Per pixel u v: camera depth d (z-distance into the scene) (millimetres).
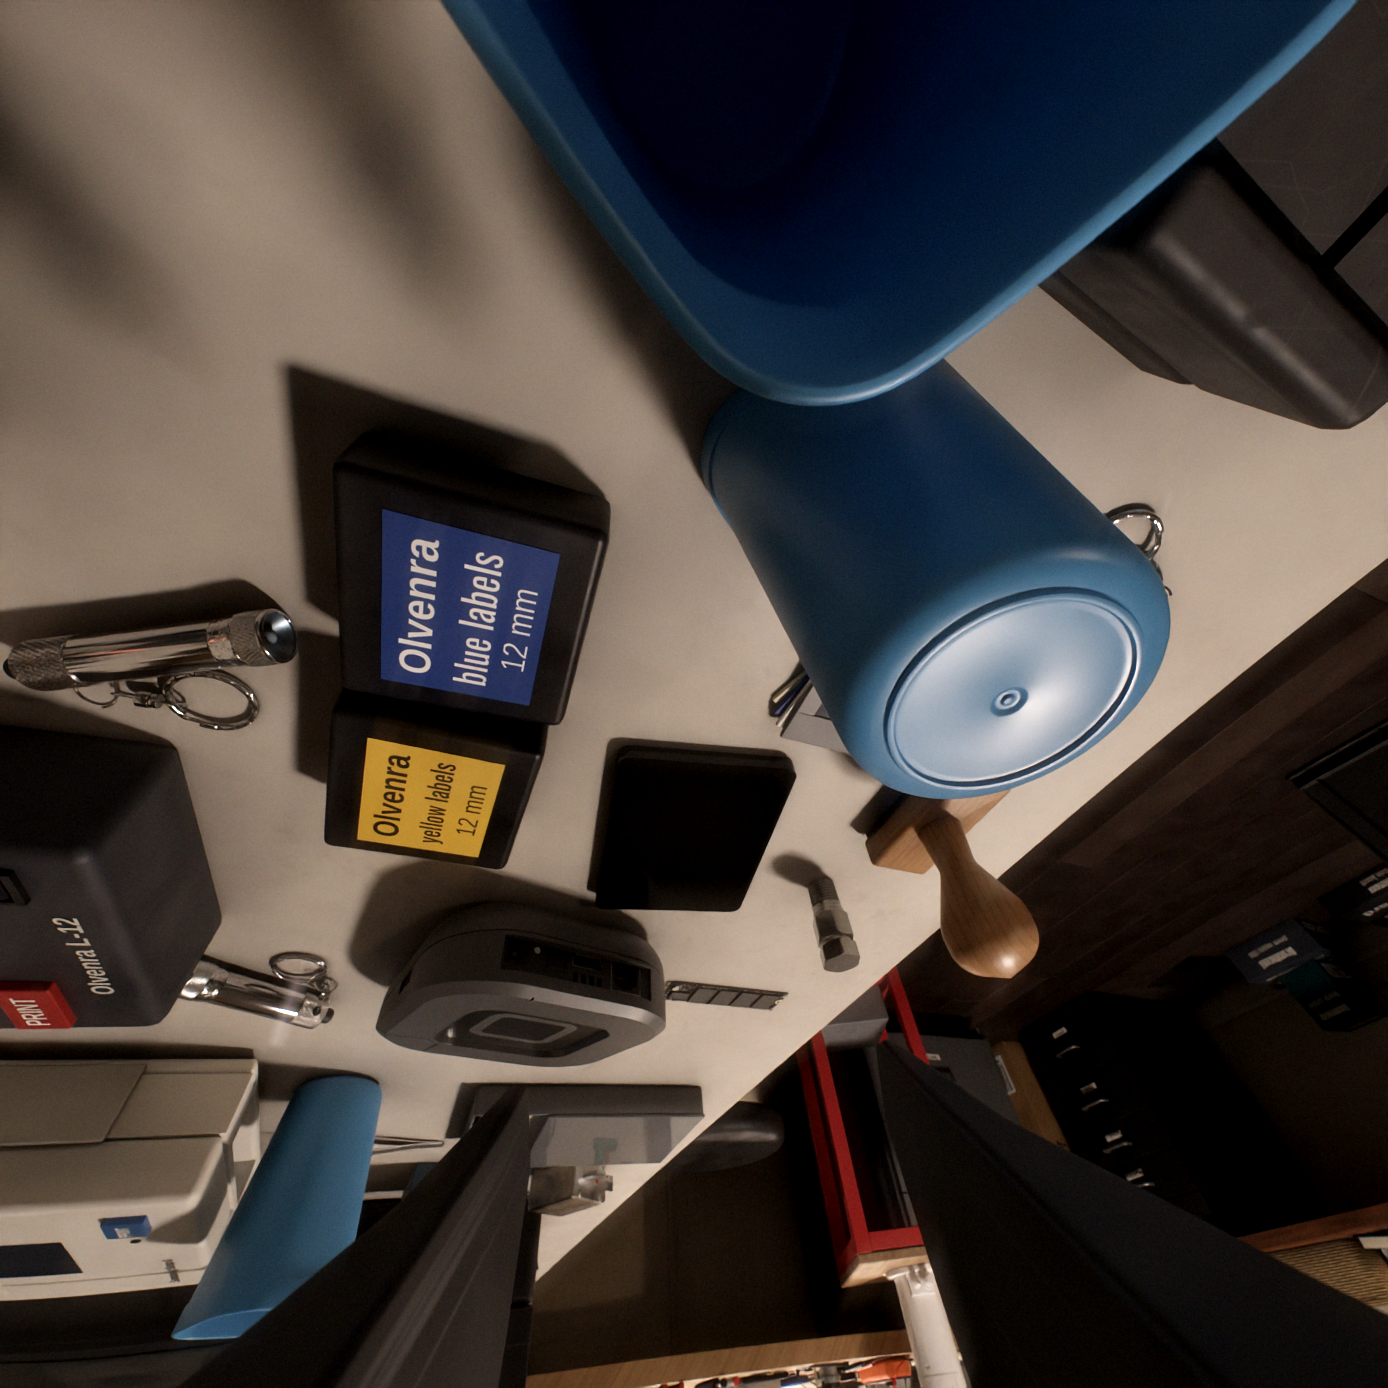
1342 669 1379
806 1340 1491
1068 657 85
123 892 188
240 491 154
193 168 117
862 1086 2075
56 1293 370
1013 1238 61
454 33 109
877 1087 2043
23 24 104
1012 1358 64
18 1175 286
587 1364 1743
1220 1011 2523
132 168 116
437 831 208
